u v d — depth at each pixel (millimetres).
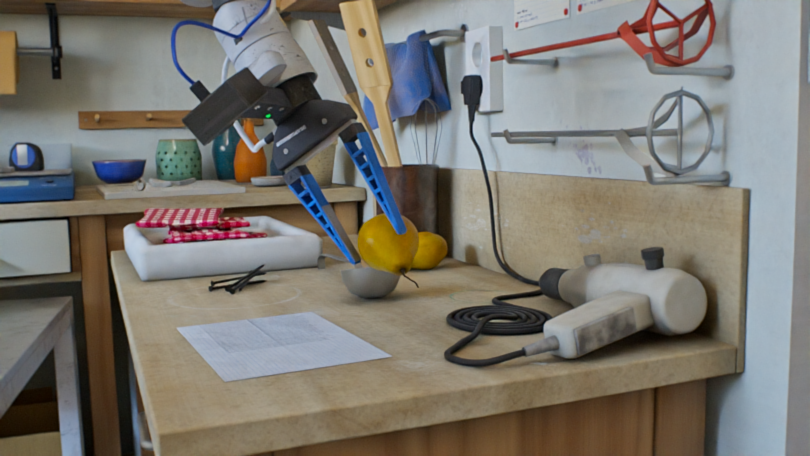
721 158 827
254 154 2109
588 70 1035
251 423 625
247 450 626
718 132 828
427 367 755
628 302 798
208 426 613
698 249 850
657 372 770
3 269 1605
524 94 1189
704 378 795
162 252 1249
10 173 1719
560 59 1094
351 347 830
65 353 1645
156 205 1701
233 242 1297
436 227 1405
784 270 759
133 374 1911
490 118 1292
